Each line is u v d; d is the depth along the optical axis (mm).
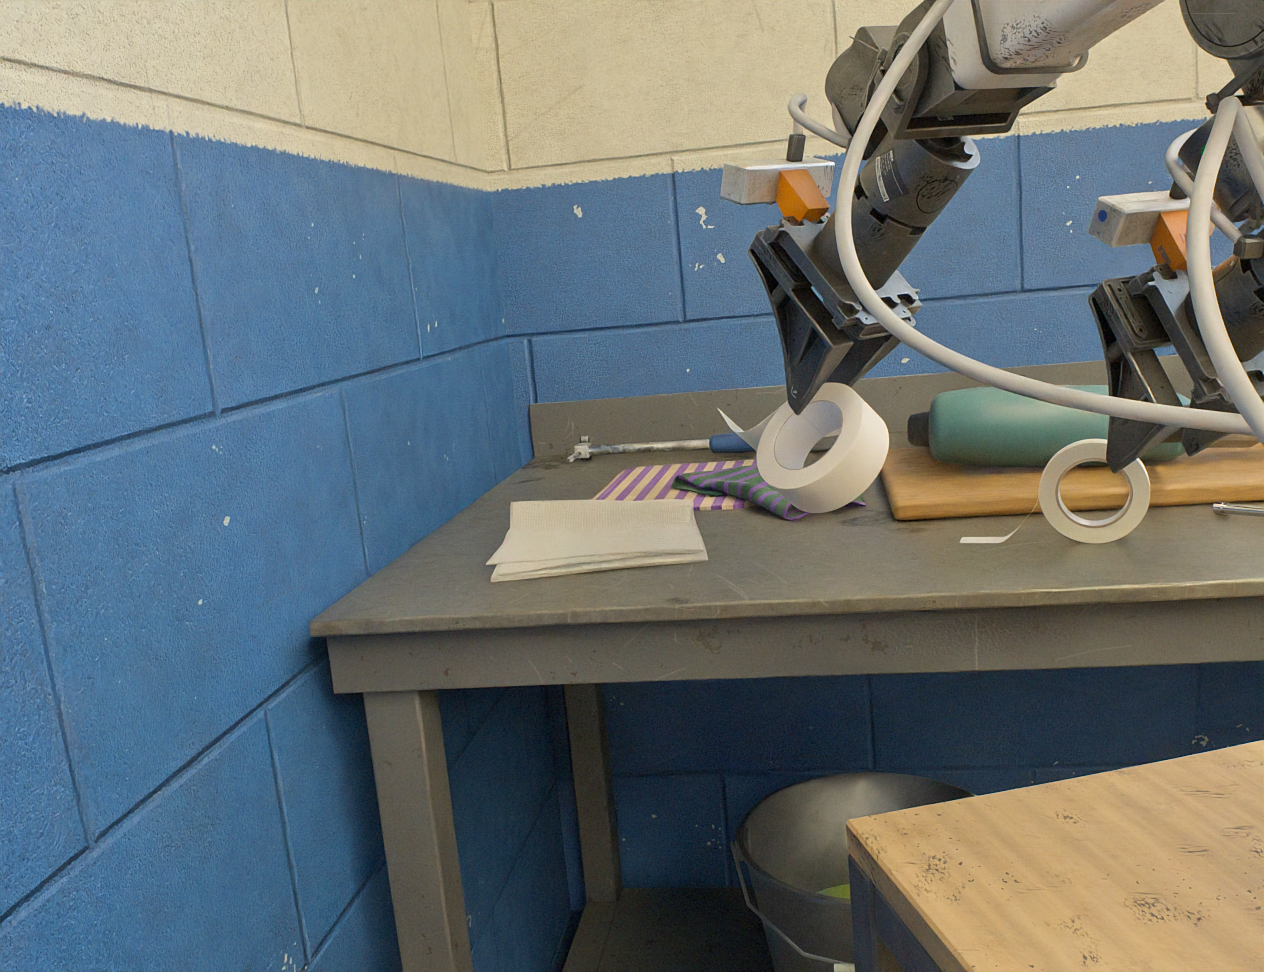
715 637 816
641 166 1413
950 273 1388
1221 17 427
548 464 1432
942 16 621
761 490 1056
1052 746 1491
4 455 562
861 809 1317
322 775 886
